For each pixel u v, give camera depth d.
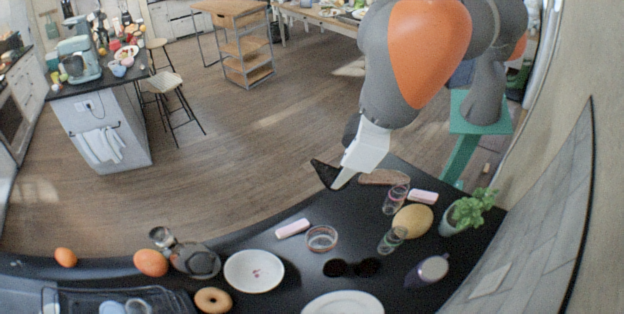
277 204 1.310
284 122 2.258
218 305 0.196
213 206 1.292
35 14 3.454
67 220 0.745
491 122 0.658
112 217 0.980
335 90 2.672
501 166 0.892
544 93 0.638
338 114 2.255
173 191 1.403
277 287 0.282
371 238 0.406
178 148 1.928
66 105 1.265
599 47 0.156
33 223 0.497
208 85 3.086
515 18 0.373
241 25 2.796
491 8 0.323
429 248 0.294
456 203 0.328
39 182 0.977
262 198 1.375
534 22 1.706
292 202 1.317
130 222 0.990
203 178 1.577
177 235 0.978
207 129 2.222
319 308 0.194
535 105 0.768
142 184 1.420
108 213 1.005
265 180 1.555
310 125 2.163
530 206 0.155
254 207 1.292
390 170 0.645
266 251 0.416
